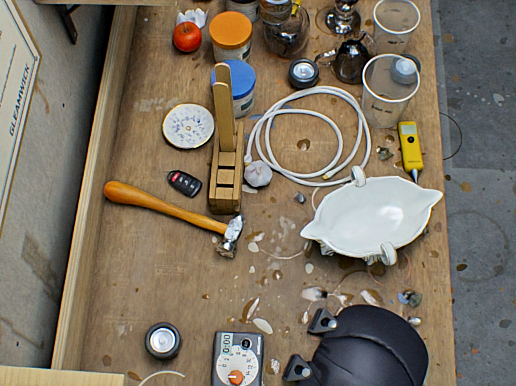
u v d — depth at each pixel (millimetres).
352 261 1183
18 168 936
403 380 1049
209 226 1190
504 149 2285
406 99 1187
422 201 1155
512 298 2066
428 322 1137
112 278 1176
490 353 1996
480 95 2377
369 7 1420
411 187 1151
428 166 1260
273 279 1172
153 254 1194
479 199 2208
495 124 2327
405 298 1152
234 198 1156
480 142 2297
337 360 1059
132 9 1377
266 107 1317
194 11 1420
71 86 1157
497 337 2016
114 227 1216
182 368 1110
